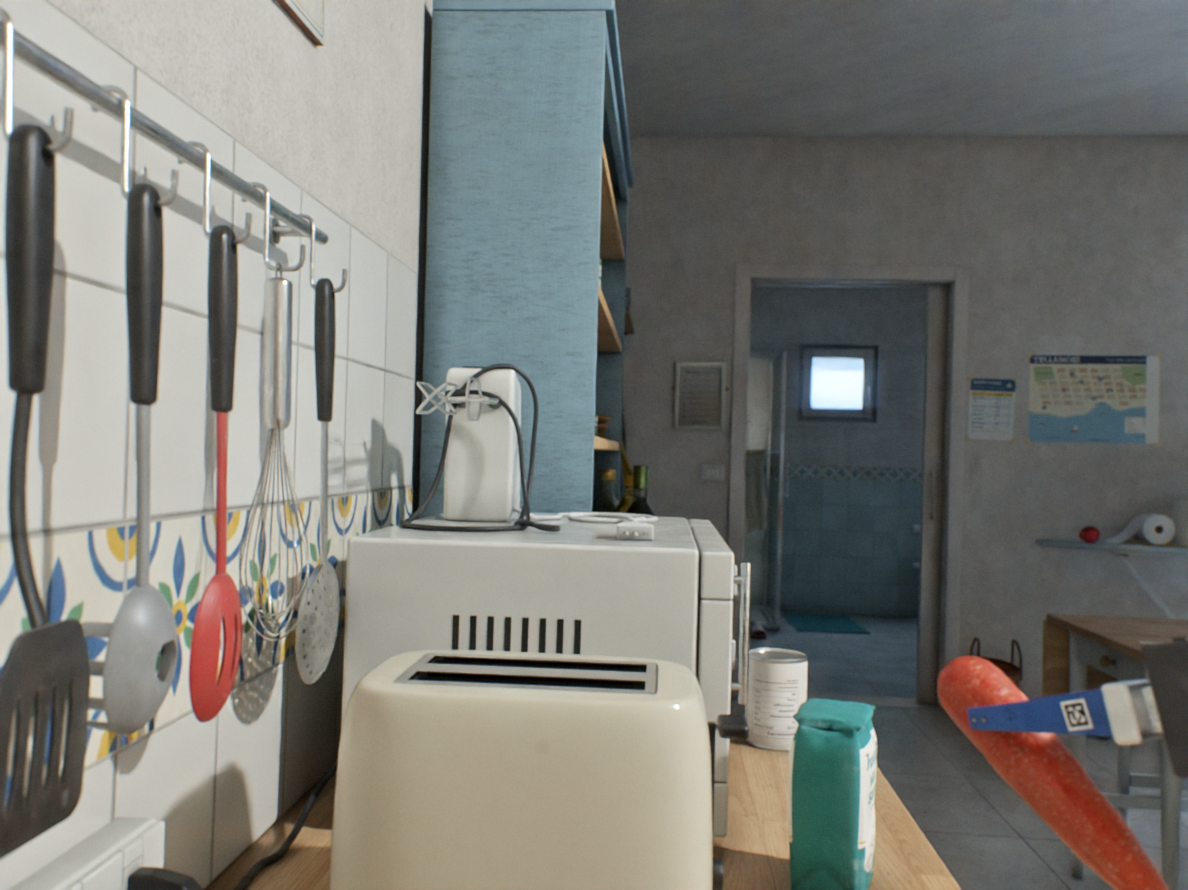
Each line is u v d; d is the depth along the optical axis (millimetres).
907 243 4968
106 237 636
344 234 1095
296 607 977
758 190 5021
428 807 668
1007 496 4927
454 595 922
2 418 543
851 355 7845
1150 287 4884
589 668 788
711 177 5039
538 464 1435
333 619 880
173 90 737
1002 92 4367
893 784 3773
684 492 5041
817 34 3813
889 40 3854
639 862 659
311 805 930
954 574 4933
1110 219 4899
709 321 5036
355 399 1148
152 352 569
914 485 7800
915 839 953
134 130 601
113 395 648
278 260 913
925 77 4213
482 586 920
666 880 661
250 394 859
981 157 4944
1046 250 4920
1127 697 475
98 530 633
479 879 664
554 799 662
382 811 673
